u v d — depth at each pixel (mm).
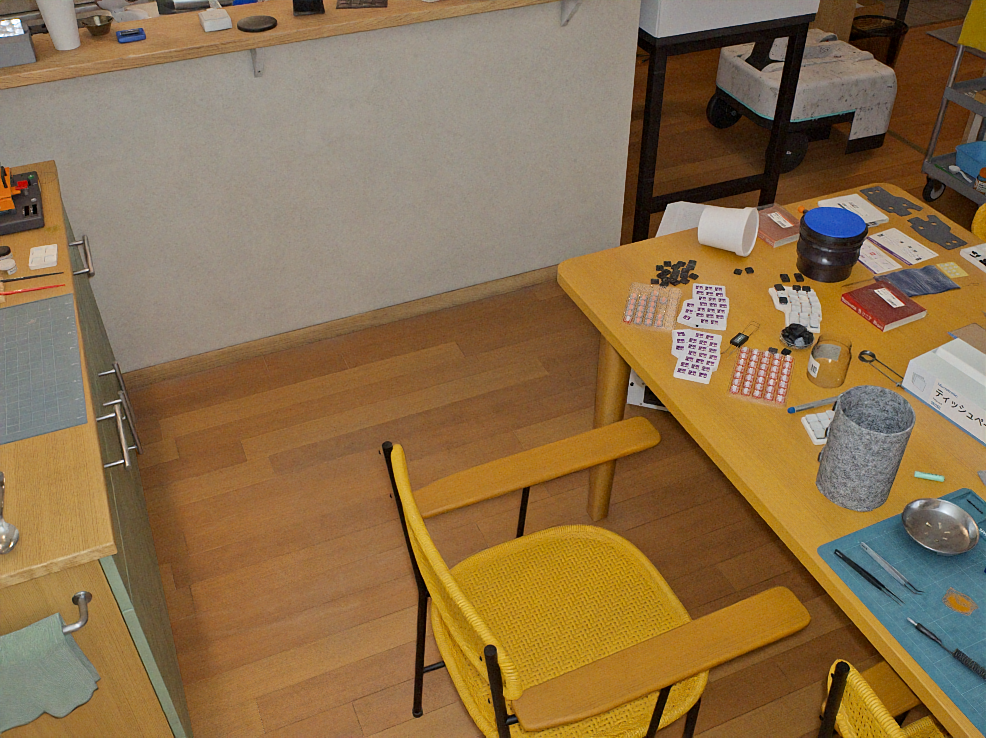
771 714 1966
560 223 3099
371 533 2360
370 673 2051
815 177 3782
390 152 2698
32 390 1585
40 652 1306
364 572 2265
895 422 1428
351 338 2983
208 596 2214
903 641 1258
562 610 1662
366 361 2892
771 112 3646
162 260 2609
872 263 1975
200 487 2487
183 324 2753
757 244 2037
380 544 2332
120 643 1465
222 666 2067
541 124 2847
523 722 1289
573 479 2498
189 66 2335
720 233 1965
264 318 2853
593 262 1988
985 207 2105
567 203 3062
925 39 4960
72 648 1378
